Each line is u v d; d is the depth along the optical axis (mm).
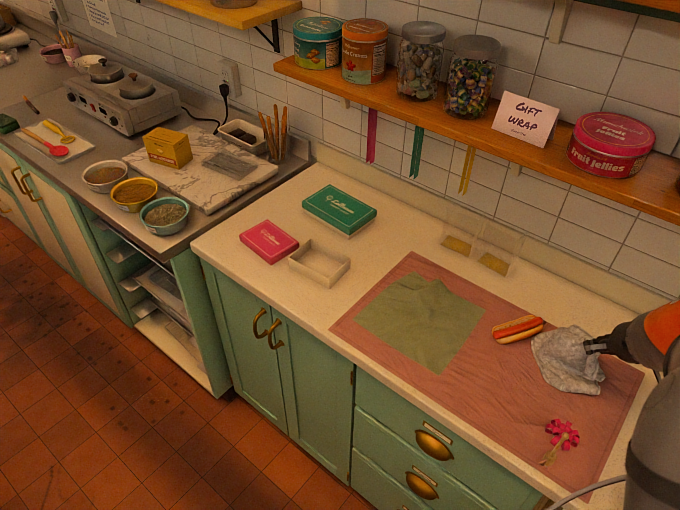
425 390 1048
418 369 1086
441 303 1224
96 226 1786
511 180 1248
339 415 1394
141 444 1888
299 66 1286
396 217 1472
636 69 942
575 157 949
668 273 1115
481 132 1047
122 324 2307
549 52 1026
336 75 1248
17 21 2641
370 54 1159
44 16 2467
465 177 1335
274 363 1503
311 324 1176
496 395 1041
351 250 1365
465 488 1151
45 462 1835
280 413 1722
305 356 1345
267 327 1388
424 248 1374
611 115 971
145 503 1733
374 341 1140
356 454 1470
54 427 1935
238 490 1768
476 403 1027
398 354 1114
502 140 1023
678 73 902
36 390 2052
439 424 1064
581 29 965
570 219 1200
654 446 393
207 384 1941
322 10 1343
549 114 975
